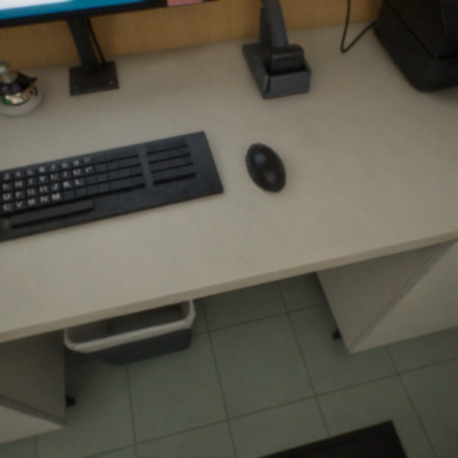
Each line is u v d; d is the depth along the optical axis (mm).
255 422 1331
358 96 835
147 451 1285
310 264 630
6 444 1294
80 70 865
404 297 938
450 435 1312
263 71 800
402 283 925
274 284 1597
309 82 826
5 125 786
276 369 1422
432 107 818
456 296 1049
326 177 719
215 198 693
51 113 805
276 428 1321
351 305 1247
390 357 1446
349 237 652
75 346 1086
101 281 608
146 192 683
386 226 663
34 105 802
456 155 748
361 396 1375
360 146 759
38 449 1287
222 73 874
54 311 583
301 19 940
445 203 689
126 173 693
